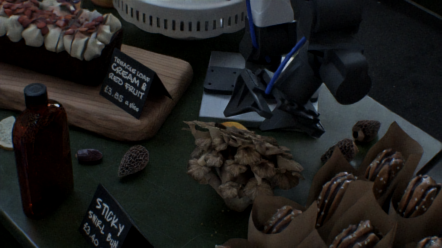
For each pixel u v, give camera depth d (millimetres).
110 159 1413
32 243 1265
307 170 1408
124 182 1372
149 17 1578
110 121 1440
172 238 1282
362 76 1215
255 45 1437
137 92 1431
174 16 1558
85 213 1316
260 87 1310
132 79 1437
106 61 1504
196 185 1372
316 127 1314
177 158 1421
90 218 1267
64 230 1287
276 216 1097
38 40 1473
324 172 1170
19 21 1481
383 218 1117
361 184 1133
